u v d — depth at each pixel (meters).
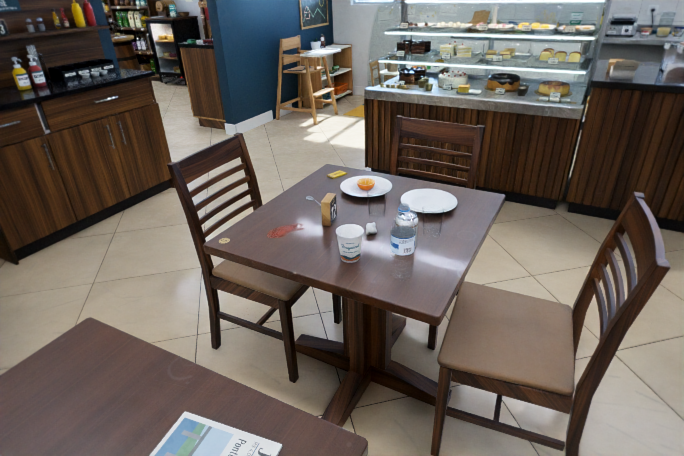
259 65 4.997
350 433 0.819
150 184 3.453
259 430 0.830
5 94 2.691
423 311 1.109
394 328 2.056
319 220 1.540
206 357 2.024
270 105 5.317
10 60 2.879
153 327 2.211
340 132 4.891
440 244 1.381
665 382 1.828
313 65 5.542
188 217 1.716
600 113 2.729
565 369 1.309
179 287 2.494
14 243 2.685
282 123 5.262
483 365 1.332
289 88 5.572
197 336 2.149
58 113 2.746
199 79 4.934
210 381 0.935
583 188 2.968
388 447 1.613
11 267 2.723
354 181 1.792
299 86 5.570
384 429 1.677
